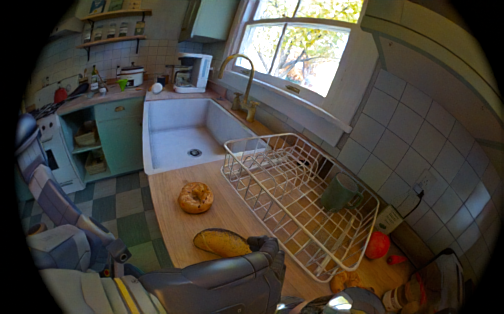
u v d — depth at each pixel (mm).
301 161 600
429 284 123
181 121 996
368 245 301
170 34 1038
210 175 417
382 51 230
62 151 464
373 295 82
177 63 1334
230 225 312
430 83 177
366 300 76
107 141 851
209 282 65
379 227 350
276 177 497
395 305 140
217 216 320
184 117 993
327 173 544
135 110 922
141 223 937
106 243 143
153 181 329
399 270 267
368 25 140
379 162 440
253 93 865
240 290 72
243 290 73
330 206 385
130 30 698
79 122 718
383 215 345
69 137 542
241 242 245
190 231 268
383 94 373
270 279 89
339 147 564
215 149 938
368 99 422
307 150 663
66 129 482
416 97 280
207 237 236
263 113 859
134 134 1035
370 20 132
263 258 95
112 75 872
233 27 871
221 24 848
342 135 543
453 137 195
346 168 545
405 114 330
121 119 866
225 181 416
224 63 609
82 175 764
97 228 137
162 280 52
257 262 90
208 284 64
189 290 55
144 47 946
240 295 70
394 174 399
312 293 219
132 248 741
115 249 97
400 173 380
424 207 305
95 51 540
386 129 398
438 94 181
